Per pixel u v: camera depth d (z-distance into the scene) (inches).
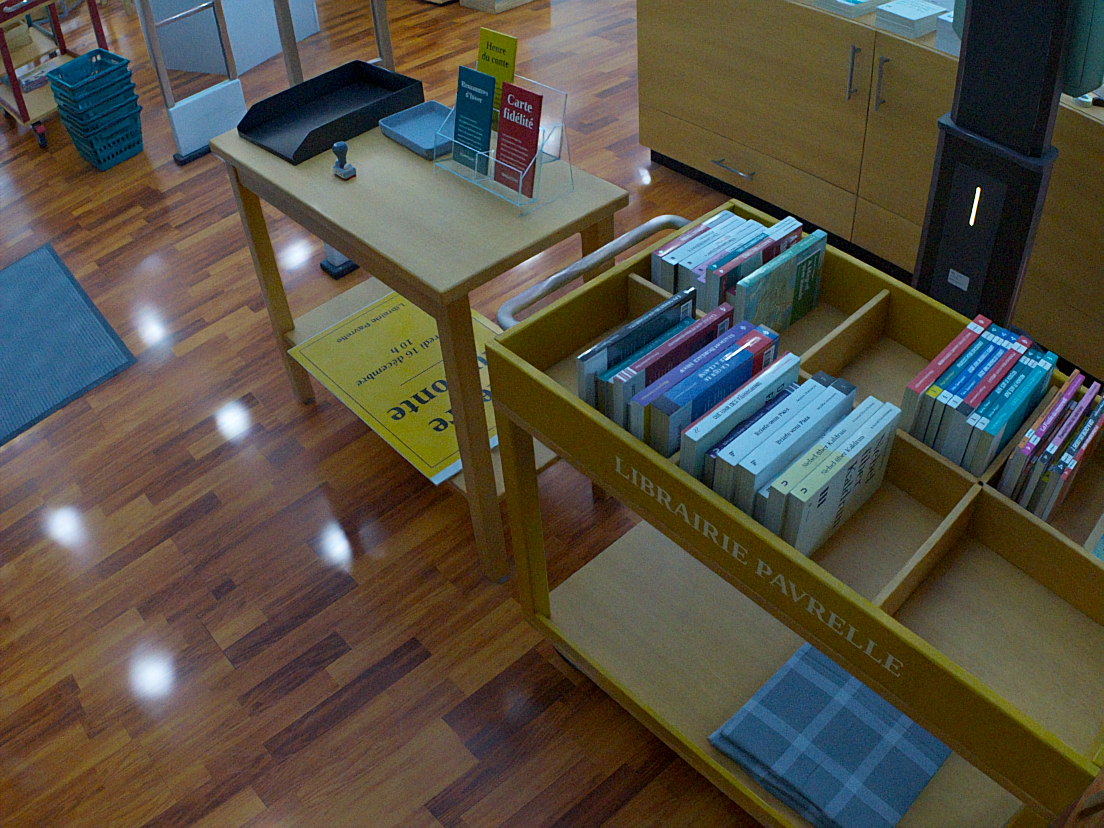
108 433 96.51
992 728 33.39
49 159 153.00
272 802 65.48
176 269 119.06
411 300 63.09
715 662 64.25
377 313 91.55
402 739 69.26
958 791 54.77
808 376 47.79
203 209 130.31
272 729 70.17
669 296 53.30
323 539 84.16
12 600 80.20
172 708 71.65
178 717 71.02
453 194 65.10
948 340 51.01
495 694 71.80
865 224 103.43
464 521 84.75
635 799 64.54
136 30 205.78
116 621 78.25
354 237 62.33
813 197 107.53
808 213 109.58
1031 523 39.83
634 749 67.53
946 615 40.44
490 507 73.33
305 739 69.48
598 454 47.10
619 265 54.76
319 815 64.68
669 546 71.98
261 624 77.64
